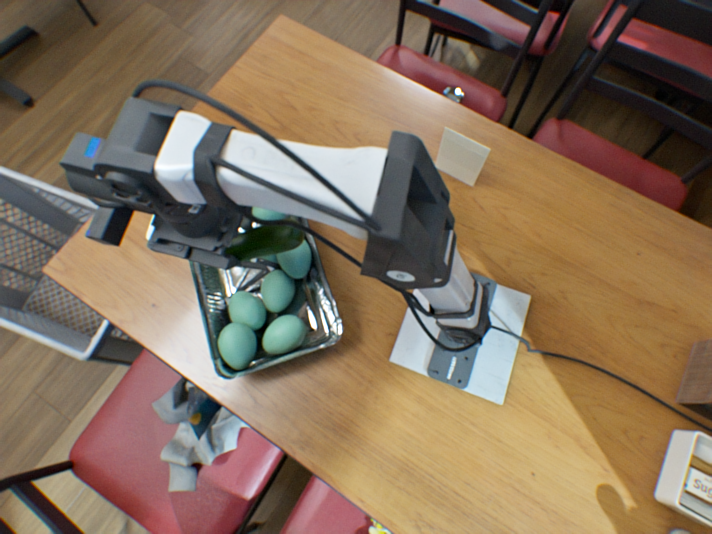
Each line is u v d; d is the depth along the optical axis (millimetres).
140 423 938
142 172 334
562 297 752
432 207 381
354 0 1986
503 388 694
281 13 1967
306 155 332
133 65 1882
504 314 734
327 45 948
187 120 346
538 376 709
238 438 924
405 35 1912
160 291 768
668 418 684
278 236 564
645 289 754
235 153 334
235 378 653
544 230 794
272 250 581
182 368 723
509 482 658
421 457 672
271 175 329
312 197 326
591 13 1933
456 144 736
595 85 1057
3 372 1456
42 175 1706
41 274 1550
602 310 743
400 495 655
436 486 658
